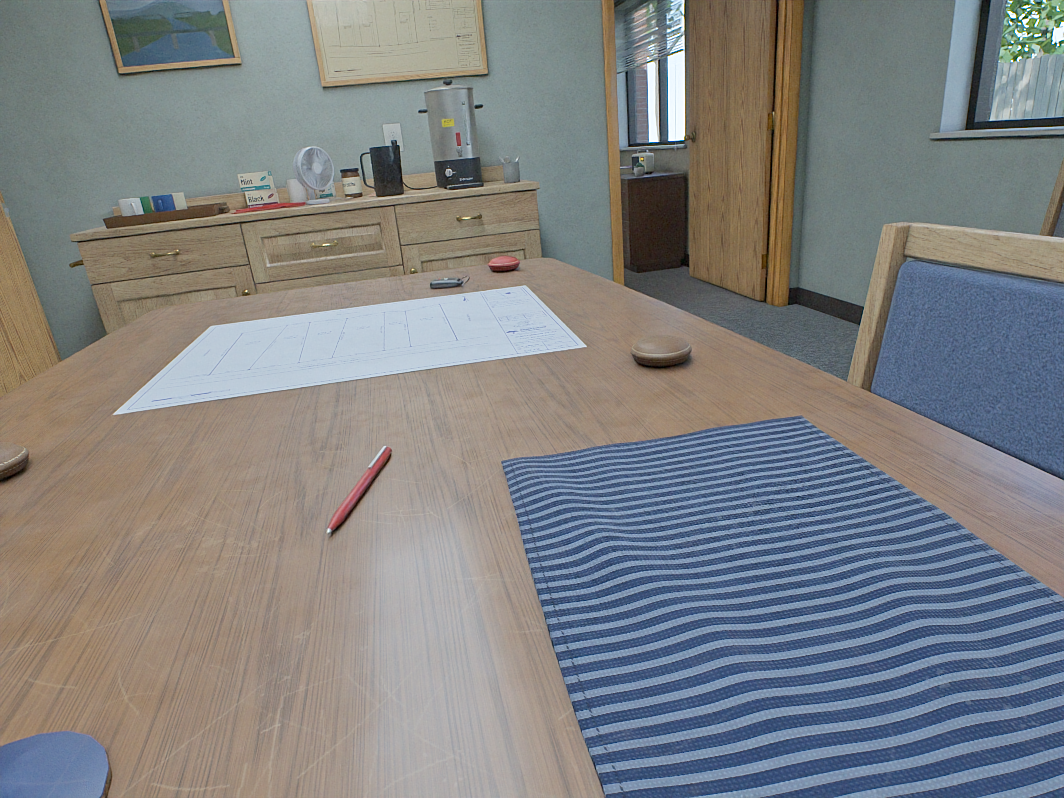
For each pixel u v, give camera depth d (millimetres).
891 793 256
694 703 309
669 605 371
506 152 3128
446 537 467
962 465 495
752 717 295
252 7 2694
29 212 2768
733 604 371
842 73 3102
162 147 2798
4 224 2619
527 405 692
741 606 369
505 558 437
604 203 3322
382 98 2926
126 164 2790
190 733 320
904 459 512
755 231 3781
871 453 526
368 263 2686
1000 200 2408
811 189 3480
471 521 485
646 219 4895
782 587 381
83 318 2963
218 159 2864
